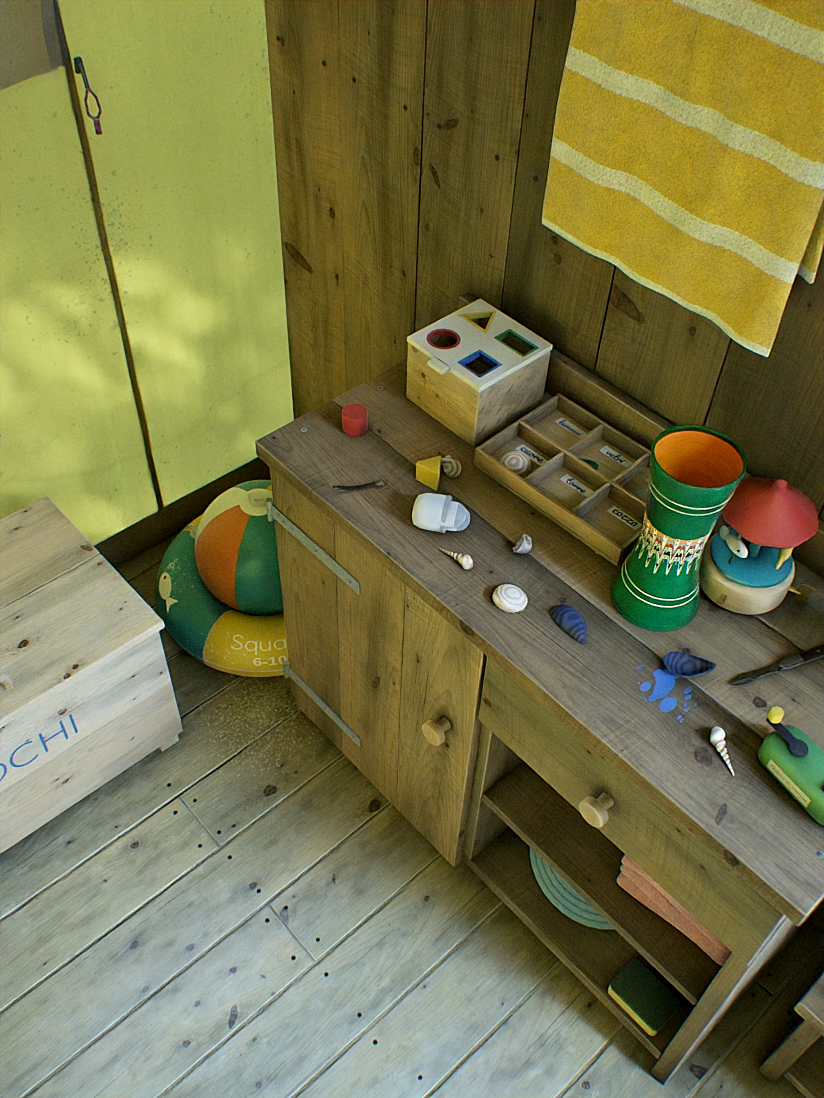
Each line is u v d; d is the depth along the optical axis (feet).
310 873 6.118
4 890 5.994
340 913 5.964
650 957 4.809
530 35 4.386
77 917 5.901
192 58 5.671
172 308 6.580
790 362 4.212
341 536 4.894
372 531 4.652
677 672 4.177
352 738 6.122
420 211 5.498
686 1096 5.379
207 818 6.330
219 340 7.015
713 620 4.374
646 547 4.130
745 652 4.267
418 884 6.094
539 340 5.010
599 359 5.032
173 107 5.762
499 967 5.789
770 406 4.397
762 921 3.808
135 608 5.813
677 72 3.579
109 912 5.926
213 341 6.982
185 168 6.042
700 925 4.699
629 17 3.605
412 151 5.308
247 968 5.743
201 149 6.045
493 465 4.835
